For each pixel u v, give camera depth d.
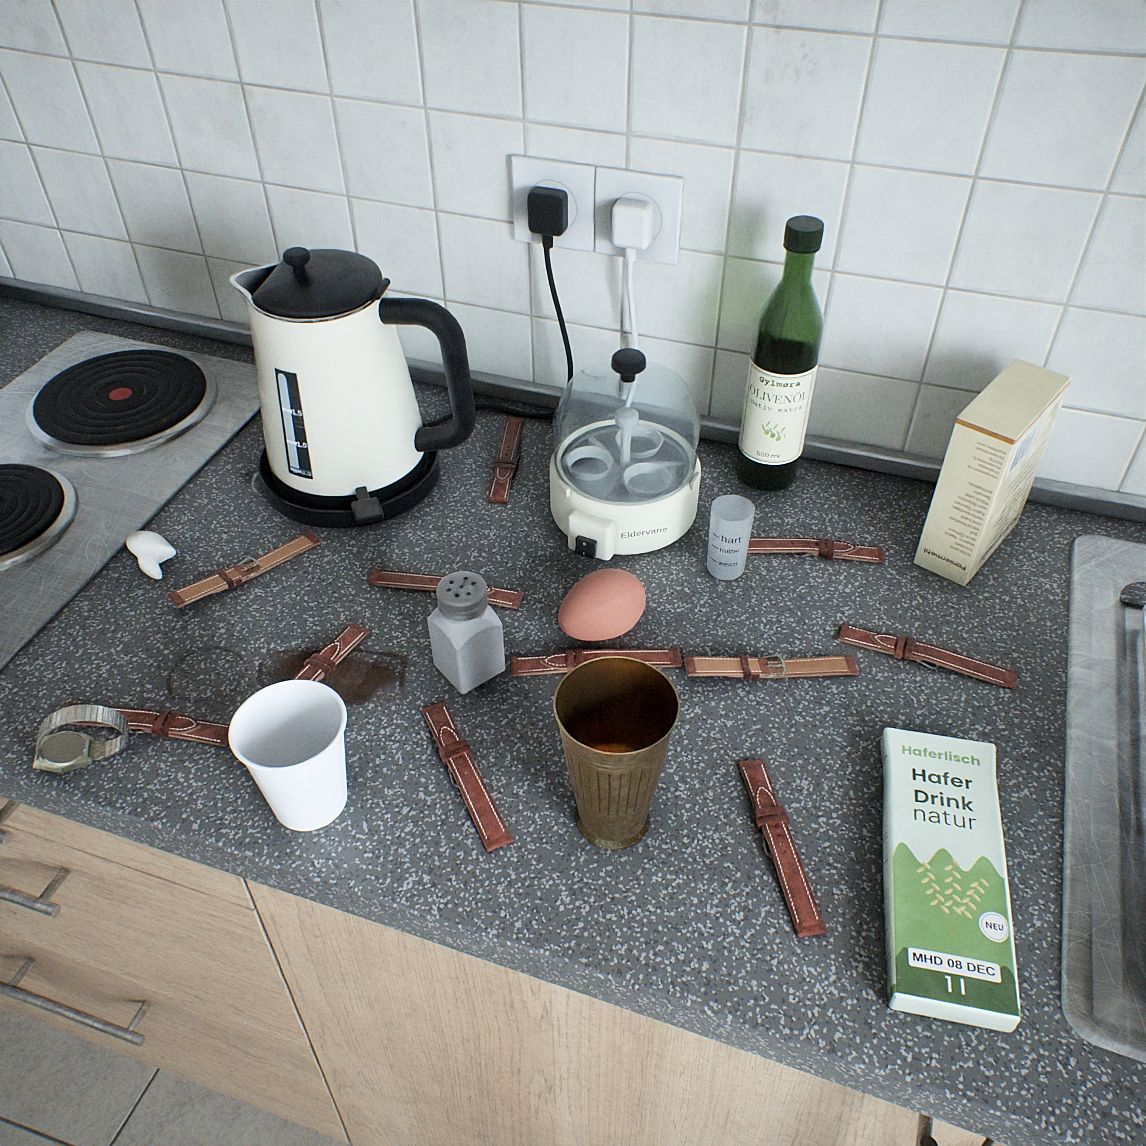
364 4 0.968
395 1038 1.026
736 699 0.871
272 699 0.770
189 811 0.799
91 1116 1.499
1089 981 0.695
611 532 0.958
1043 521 1.029
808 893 0.739
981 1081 0.653
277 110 1.069
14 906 1.155
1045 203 0.881
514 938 0.722
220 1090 1.365
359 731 0.851
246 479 1.089
